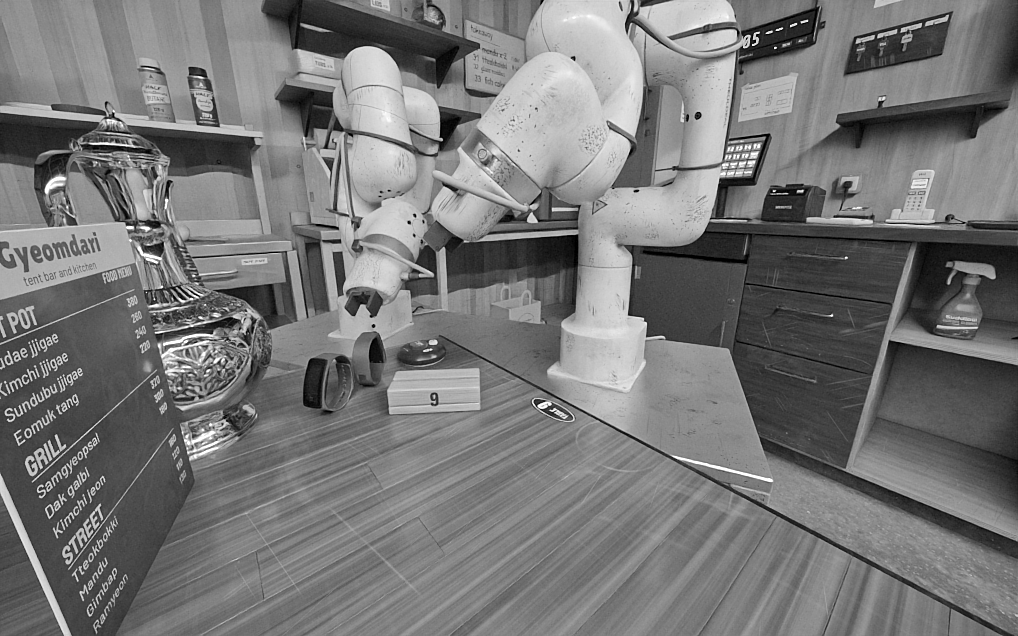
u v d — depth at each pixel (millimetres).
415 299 2107
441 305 1643
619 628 200
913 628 200
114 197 292
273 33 1467
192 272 402
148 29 1283
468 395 406
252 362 344
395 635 197
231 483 305
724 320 1436
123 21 1241
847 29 1434
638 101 337
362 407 421
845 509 1212
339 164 515
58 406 178
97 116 1080
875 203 1456
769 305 1343
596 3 309
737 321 1439
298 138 1591
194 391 304
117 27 1230
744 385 1456
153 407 258
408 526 264
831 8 1458
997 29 1178
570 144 289
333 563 237
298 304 1314
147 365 257
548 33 309
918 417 1470
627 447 350
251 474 316
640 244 518
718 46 386
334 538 255
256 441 360
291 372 511
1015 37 1156
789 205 1402
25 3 1118
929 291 1391
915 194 1225
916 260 1165
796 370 1313
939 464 1277
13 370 157
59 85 1186
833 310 1206
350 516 273
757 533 258
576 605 211
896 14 1333
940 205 1330
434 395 402
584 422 390
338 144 511
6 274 159
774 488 1303
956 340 1080
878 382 1226
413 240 512
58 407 177
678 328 1627
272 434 371
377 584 223
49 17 1140
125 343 235
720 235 1424
